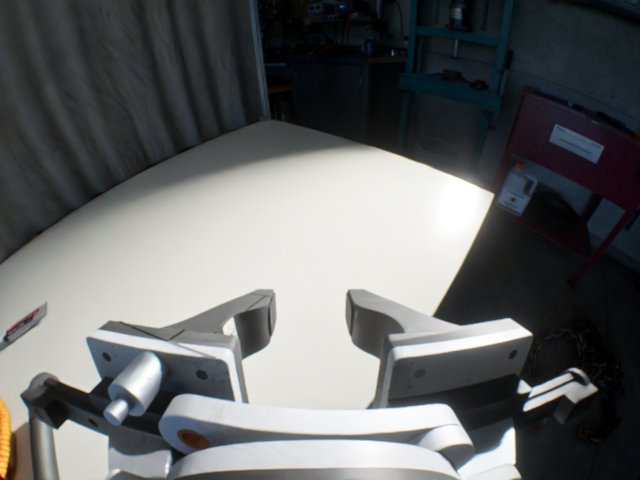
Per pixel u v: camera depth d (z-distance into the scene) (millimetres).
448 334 57
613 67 678
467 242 364
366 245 369
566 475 426
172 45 504
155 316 283
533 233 1403
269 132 747
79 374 209
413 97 1489
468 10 888
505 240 1369
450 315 1036
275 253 363
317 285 319
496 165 1599
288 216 426
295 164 569
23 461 104
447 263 335
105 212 473
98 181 530
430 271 327
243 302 103
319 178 516
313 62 1489
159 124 597
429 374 50
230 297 307
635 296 900
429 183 495
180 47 529
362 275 328
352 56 1243
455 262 336
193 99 643
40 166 389
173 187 527
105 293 306
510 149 1018
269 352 253
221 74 665
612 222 1079
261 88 774
